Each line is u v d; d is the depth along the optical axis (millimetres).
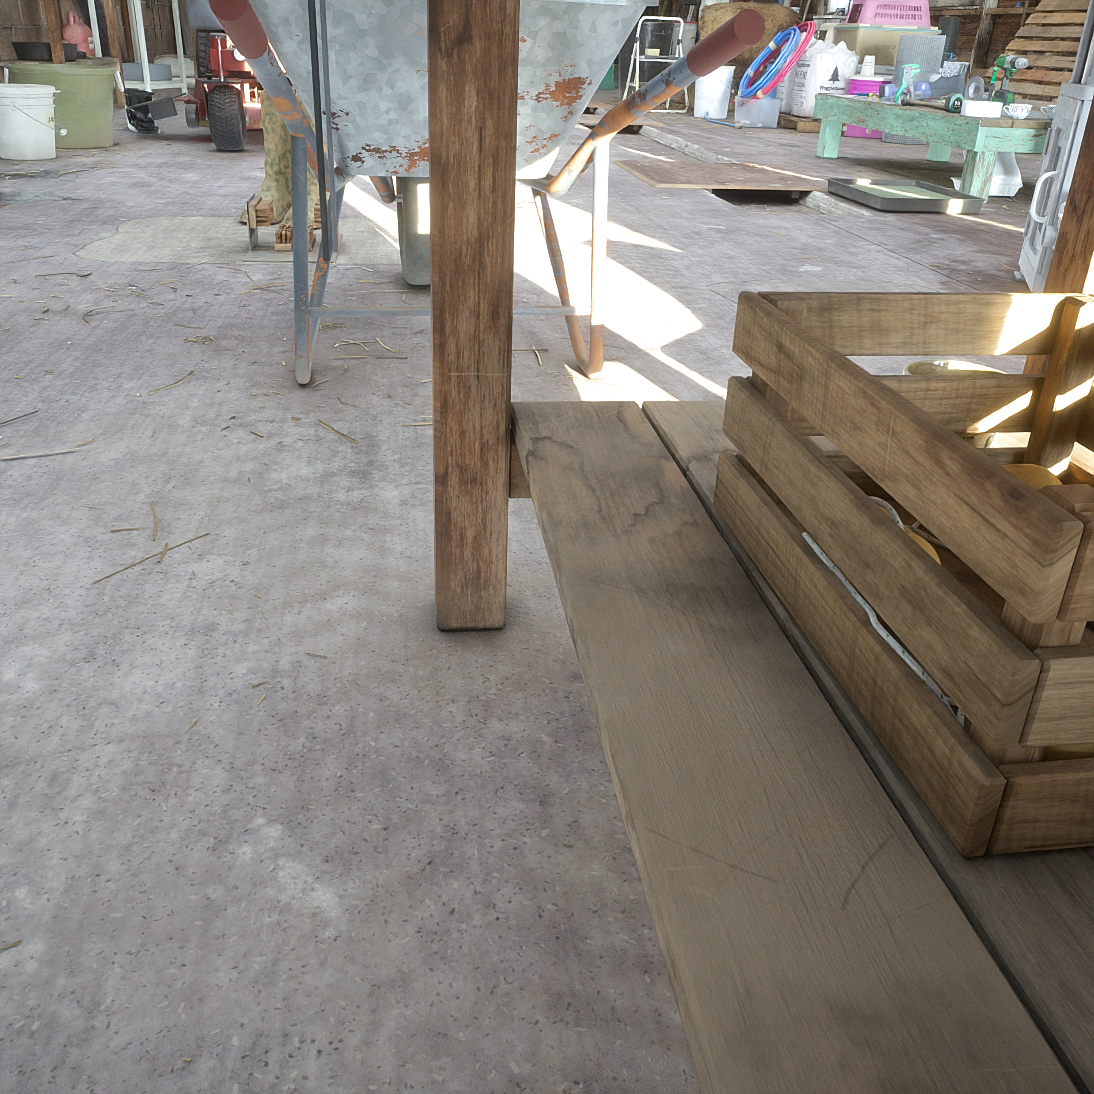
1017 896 437
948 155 5705
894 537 505
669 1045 617
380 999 638
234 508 1271
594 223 1636
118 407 1582
